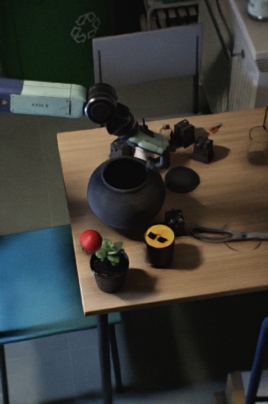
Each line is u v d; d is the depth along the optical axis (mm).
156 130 2409
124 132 1809
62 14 3204
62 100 1754
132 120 1808
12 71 3549
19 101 1755
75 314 2322
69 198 2235
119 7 4054
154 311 2863
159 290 2029
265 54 2320
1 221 3144
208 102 3347
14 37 3326
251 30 2378
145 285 2040
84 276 2060
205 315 2850
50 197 3223
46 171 3317
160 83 3670
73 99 1754
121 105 1820
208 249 2113
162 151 1834
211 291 2026
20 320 2310
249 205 2211
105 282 1974
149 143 1828
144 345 2773
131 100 3596
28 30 3276
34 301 2353
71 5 3183
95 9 3274
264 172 2291
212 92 3266
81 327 2296
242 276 2055
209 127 2414
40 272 2421
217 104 3191
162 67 2700
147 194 2040
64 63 3405
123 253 2003
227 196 2233
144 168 2087
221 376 2692
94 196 2061
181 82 3673
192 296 2019
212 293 2024
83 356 2747
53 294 2368
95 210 2076
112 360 2512
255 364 1828
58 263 2442
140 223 2071
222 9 2914
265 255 2098
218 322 2830
